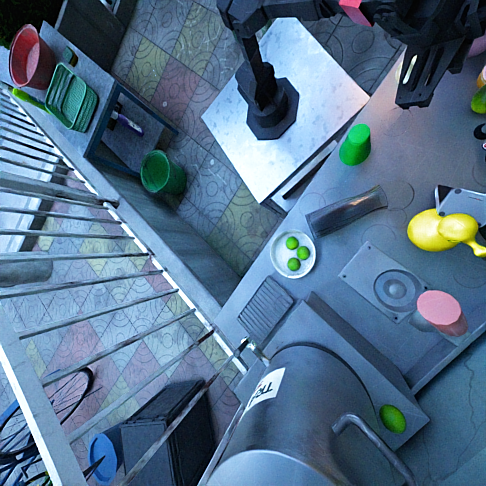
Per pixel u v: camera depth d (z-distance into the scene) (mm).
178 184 1732
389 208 626
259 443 274
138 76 2064
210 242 1719
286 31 837
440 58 296
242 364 951
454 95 581
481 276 551
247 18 410
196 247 1526
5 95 1726
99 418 524
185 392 1612
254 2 401
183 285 1202
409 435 455
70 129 1358
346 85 749
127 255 1062
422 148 602
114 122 1932
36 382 505
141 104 1522
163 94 1943
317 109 783
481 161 557
